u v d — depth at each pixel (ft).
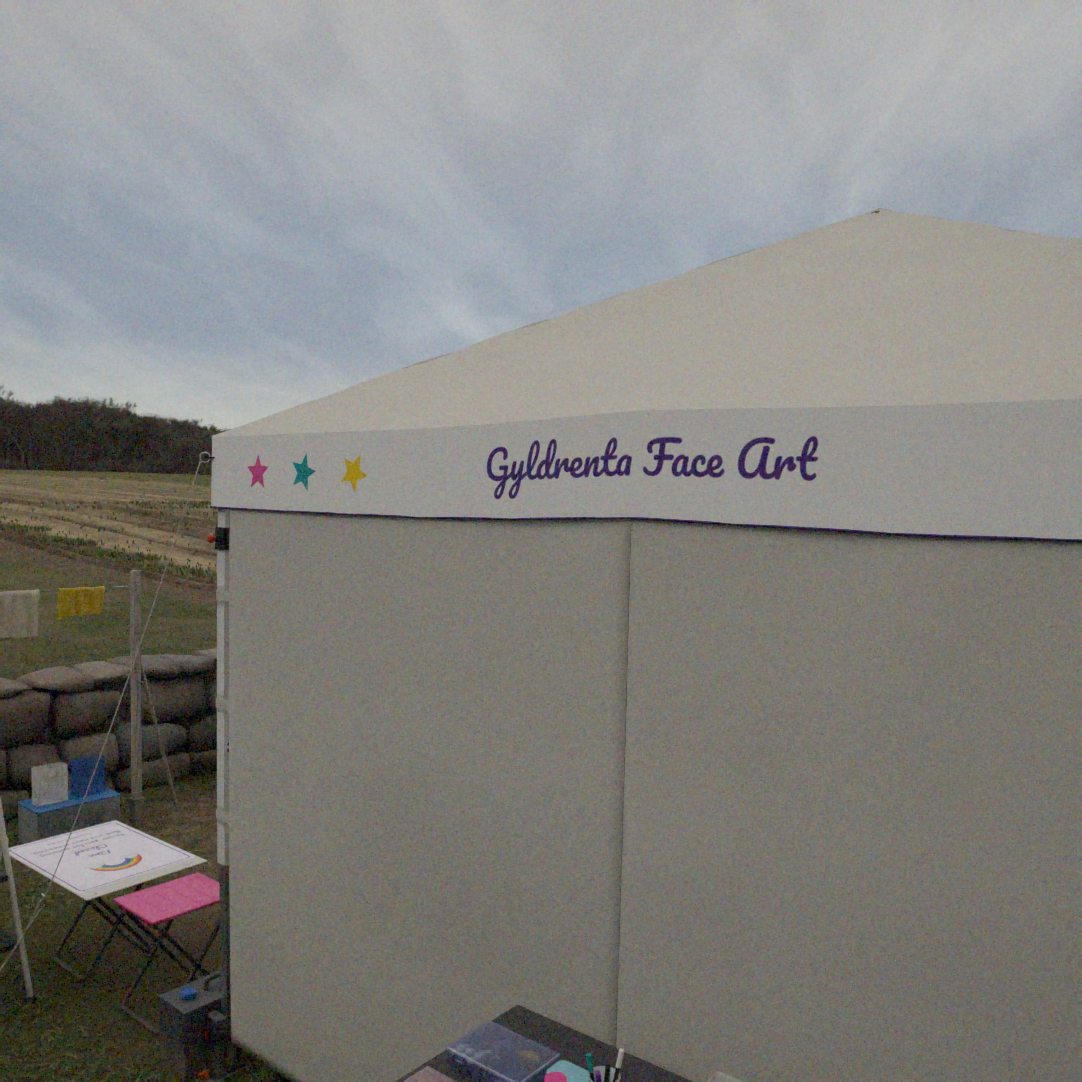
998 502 4.753
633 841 6.216
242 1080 9.320
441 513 7.264
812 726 5.415
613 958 6.327
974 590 4.847
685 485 5.914
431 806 7.413
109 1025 10.206
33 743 17.326
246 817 9.039
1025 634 4.696
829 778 5.353
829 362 6.228
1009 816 4.748
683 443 5.921
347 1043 8.140
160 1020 9.513
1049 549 4.621
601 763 6.370
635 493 6.146
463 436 7.117
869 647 5.197
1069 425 4.537
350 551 7.991
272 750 8.744
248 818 9.018
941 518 4.932
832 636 5.334
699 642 5.888
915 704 5.045
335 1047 8.248
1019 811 4.718
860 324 6.956
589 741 6.430
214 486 9.261
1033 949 4.671
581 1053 6.023
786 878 5.530
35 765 17.071
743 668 5.697
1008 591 4.744
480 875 7.087
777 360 6.615
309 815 8.397
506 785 6.912
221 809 9.362
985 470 4.792
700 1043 5.908
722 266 9.745
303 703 8.422
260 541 8.798
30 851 11.730
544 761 6.683
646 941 6.159
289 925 8.637
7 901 13.266
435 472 7.304
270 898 8.821
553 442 6.574
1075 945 4.546
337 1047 8.230
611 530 6.299
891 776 5.130
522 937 6.838
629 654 6.218
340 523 8.081
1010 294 6.495
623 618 6.244
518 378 8.219
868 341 6.451
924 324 6.497
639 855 6.187
